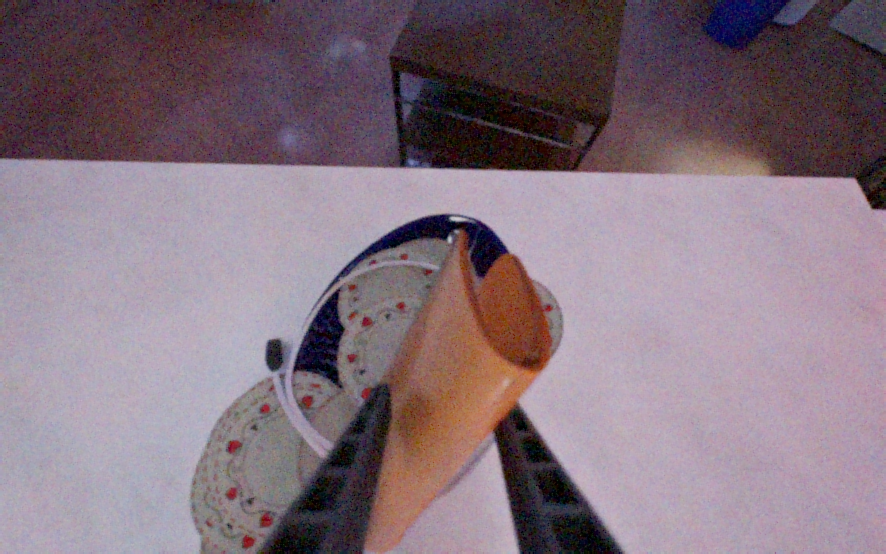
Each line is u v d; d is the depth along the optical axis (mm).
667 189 418
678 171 1381
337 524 59
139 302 314
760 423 326
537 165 1121
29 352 291
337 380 291
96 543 251
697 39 1701
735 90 1590
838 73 1706
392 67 874
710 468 308
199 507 229
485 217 380
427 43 872
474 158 1107
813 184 443
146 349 300
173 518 260
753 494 303
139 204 348
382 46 1483
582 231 385
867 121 1596
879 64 1764
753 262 391
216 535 224
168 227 342
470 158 1106
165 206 350
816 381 346
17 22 1346
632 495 294
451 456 86
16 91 1232
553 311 295
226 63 1369
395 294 288
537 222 384
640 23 1705
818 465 317
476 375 76
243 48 1406
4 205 335
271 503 223
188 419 284
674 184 421
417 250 308
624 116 1465
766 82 1631
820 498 307
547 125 1187
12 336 294
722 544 287
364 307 264
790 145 1493
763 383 341
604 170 1349
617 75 1553
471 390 77
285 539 59
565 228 384
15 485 258
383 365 252
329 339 297
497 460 294
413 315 265
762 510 299
